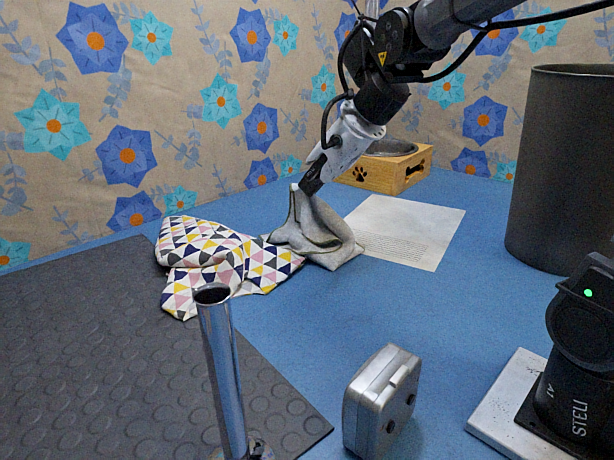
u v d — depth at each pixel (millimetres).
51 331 501
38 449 352
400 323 506
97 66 660
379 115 503
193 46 768
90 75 657
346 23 1045
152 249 697
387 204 868
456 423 372
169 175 817
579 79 460
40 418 382
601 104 453
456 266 628
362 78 506
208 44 789
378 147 1081
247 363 444
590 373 302
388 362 340
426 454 345
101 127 695
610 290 263
